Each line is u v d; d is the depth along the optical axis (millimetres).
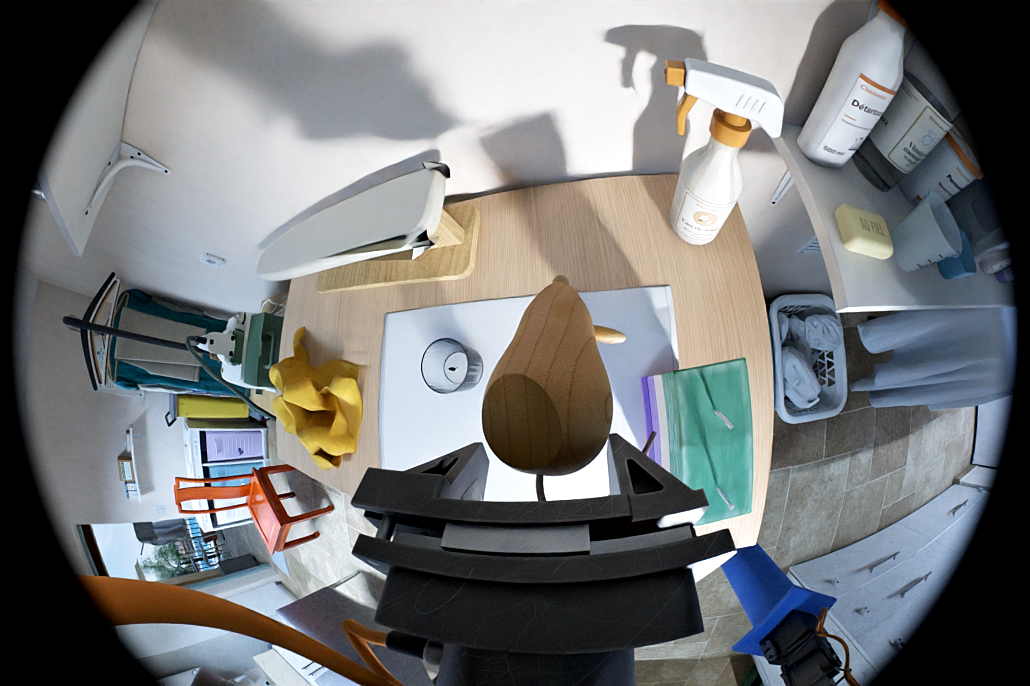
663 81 188
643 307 297
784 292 719
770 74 127
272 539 1059
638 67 179
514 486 305
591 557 52
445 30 150
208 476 1340
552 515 64
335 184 352
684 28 121
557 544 58
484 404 121
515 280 355
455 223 354
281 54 123
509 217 377
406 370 382
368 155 306
